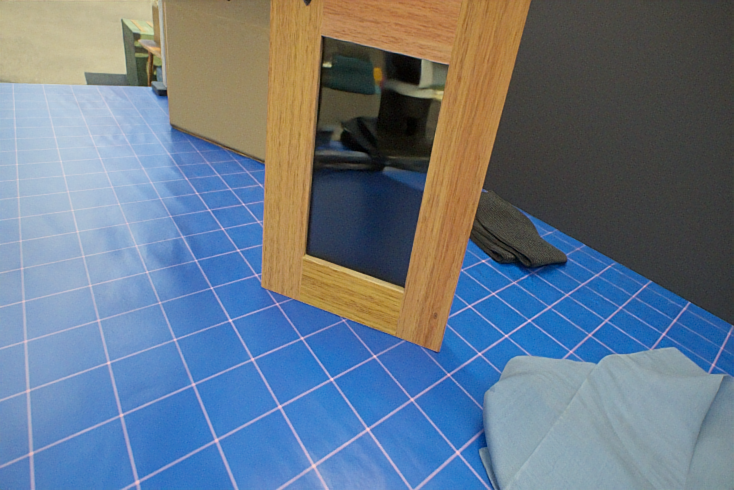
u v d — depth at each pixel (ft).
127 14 27.296
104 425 0.751
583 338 1.241
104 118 2.111
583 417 0.886
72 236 1.216
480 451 0.840
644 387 1.043
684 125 1.492
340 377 0.945
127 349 0.905
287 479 0.728
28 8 21.920
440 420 0.893
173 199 1.517
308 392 0.894
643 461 0.877
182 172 1.728
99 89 2.528
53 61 13.434
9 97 2.123
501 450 0.789
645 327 1.354
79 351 0.878
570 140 1.823
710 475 0.892
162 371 0.872
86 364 0.854
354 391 0.918
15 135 1.743
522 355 1.124
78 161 1.642
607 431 0.896
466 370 1.037
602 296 1.476
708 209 1.473
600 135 1.722
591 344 1.222
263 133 1.895
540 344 1.179
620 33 1.609
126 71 13.146
